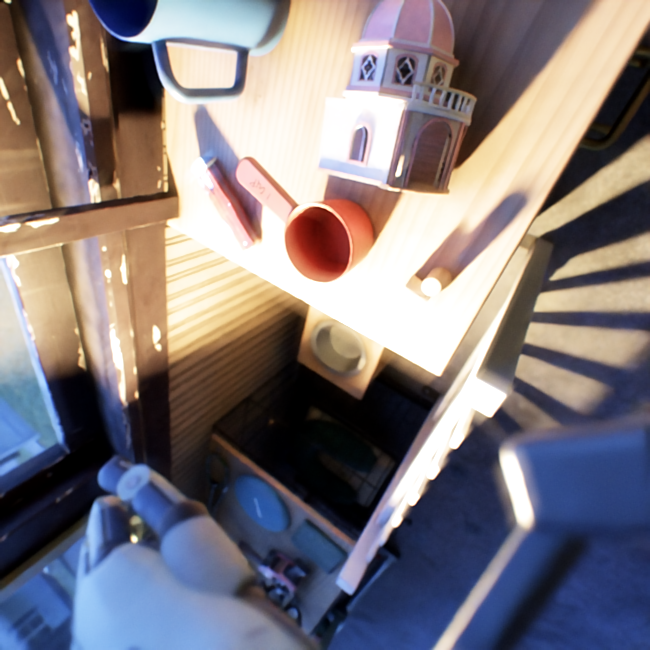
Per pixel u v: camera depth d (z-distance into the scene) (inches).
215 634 3.68
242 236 19.16
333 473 72.23
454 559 69.61
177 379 37.49
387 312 17.27
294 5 13.87
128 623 4.04
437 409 50.13
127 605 4.17
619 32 9.85
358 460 63.56
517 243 13.23
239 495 45.84
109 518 5.69
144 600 4.16
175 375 36.99
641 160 33.85
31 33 16.49
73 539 34.70
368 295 17.44
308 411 70.07
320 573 44.92
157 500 5.47
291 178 17.03
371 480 67.07
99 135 17.95
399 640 92.87
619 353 41.19
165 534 5.03
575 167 36.56
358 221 14.77
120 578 4.44
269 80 15.62
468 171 13.09
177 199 21.42
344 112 11.76
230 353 43.87
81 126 17.36
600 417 45.09
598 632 58.76
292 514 42.57
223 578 4.33
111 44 17.72
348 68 13.78
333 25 13.45
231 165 18.55
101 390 30.15
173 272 29.73
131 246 24.44
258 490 42.67
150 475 5.85
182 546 4.66
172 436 42.13
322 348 49.87
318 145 15.67
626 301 38.87
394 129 10.49
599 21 9.96
